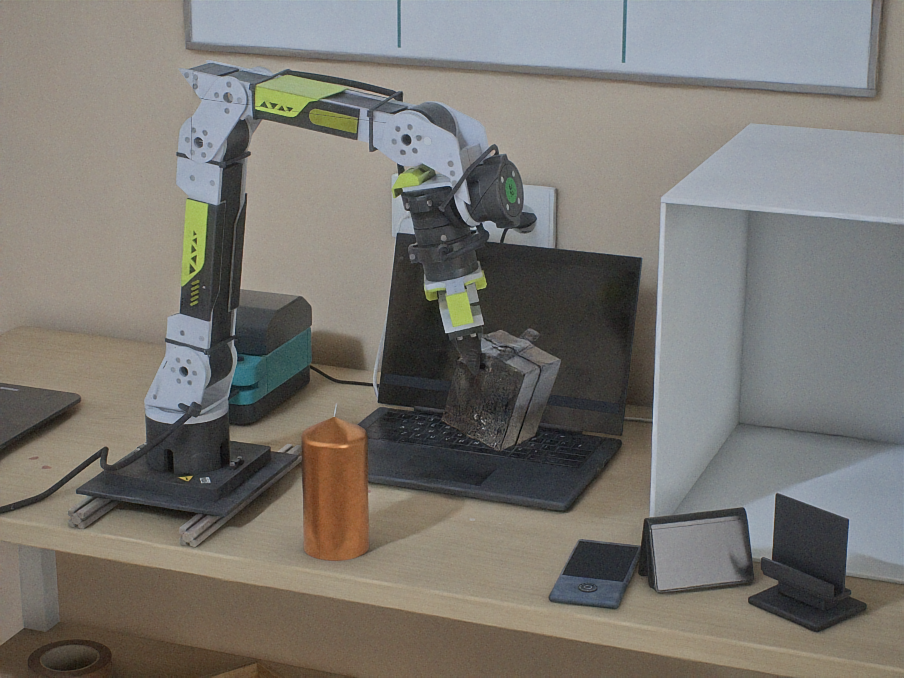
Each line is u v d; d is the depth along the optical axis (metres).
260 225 2.720
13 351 2.773
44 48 2.764
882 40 2.343
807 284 2.403
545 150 2.537
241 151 2.141
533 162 2.548
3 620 3.087
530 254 2.453
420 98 2.579
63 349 2.782
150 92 2.723
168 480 2.206
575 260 2.433
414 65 2.569
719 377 2.352
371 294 2.688
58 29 2.747
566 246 2.564
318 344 2.740
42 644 2.907
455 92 2.559
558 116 2.518
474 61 2.523
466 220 2.005
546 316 2.443
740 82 2.403
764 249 2.410
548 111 2.520
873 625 1.958
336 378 2.666
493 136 2.558
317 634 2.879
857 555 2.104
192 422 2.206
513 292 2.459
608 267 2.418
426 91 2.574
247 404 2.480
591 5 2.447
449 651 2.805
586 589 2.013
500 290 2.465
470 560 2.104
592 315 2.423
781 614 1.971
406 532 2.174
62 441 2.438
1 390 2.562
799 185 2.072
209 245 2.135
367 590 2.061
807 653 1.902
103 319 2.858
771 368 2.451
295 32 2.604
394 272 2.514
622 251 2.538
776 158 2.194
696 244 2.167
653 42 2.432
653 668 2.694
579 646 2.727
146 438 2.246
